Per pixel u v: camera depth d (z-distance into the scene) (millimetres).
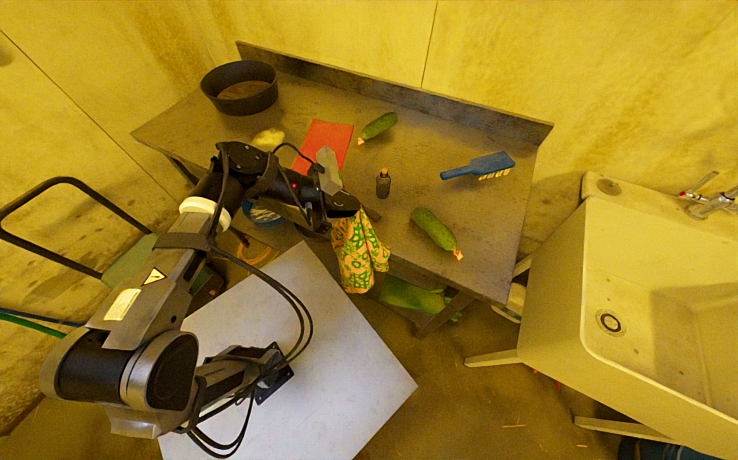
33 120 861
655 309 891
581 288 628
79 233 1094
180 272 258
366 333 619
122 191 1178
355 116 947
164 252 267
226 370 357
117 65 997
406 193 743
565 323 637
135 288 239
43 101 865
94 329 221
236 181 340
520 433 1131
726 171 693
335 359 589
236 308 655
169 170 1333
